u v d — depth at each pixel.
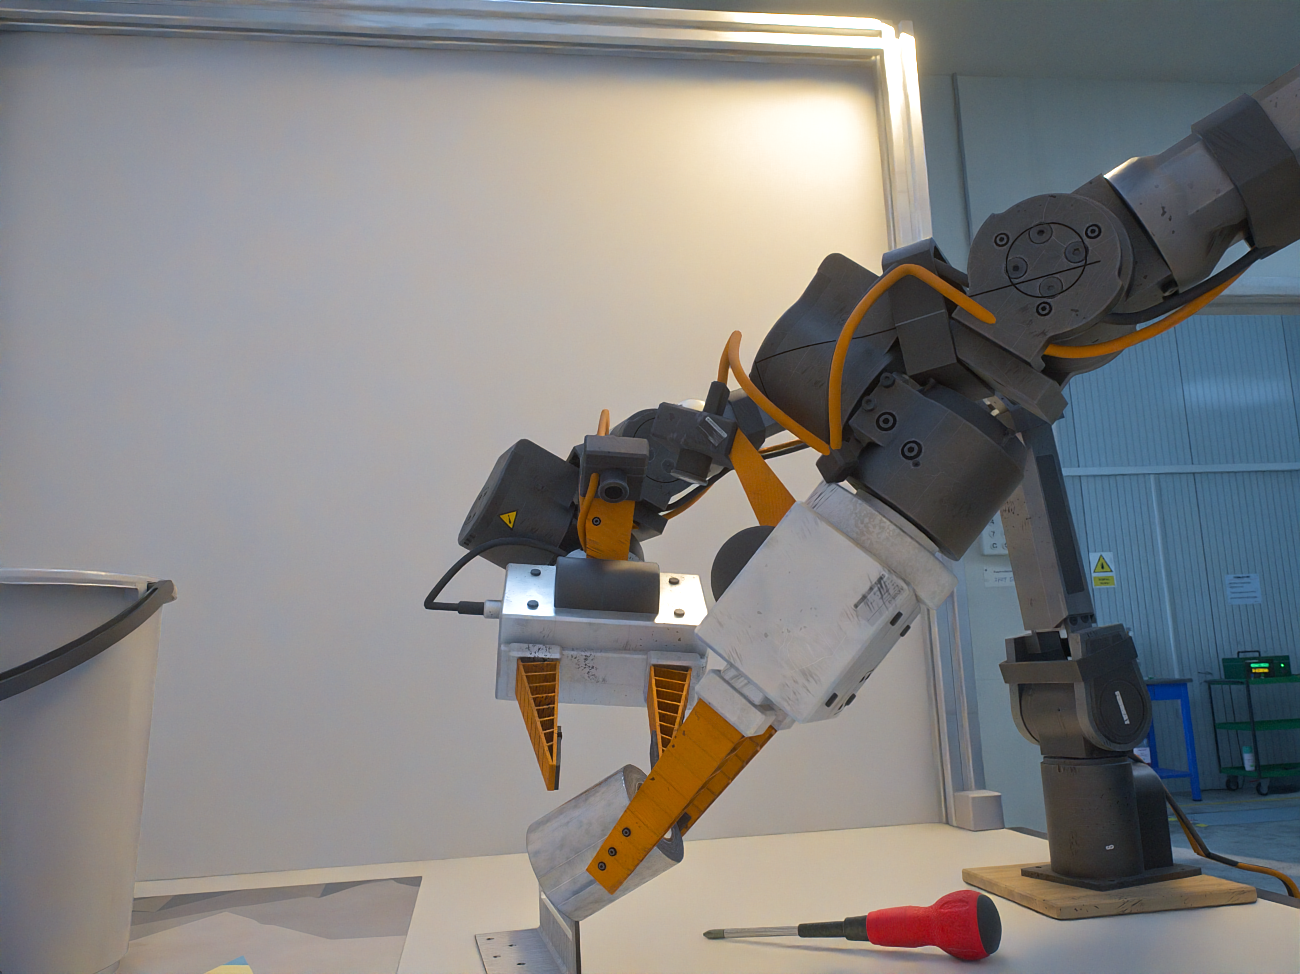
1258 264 3.094
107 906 0.668
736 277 1.270
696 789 0.419
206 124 1.204
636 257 1.255
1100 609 8.754
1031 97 3.090
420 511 1.169
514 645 0.579
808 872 0.943
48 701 0.632
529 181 1.251
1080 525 8.853
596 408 1.218
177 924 0.844
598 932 0.759
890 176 1.306
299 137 1.217
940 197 3.000
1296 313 3.238
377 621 1.143
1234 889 0.749
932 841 1.074
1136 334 0.415
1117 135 3.105
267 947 0.752
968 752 1.179
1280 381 9.309
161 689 1.099
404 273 1.210
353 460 1.167
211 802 1.089
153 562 1.118
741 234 1.280
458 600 1.159
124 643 0.684
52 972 0.626
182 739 1.094
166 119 1.198
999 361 0.429
